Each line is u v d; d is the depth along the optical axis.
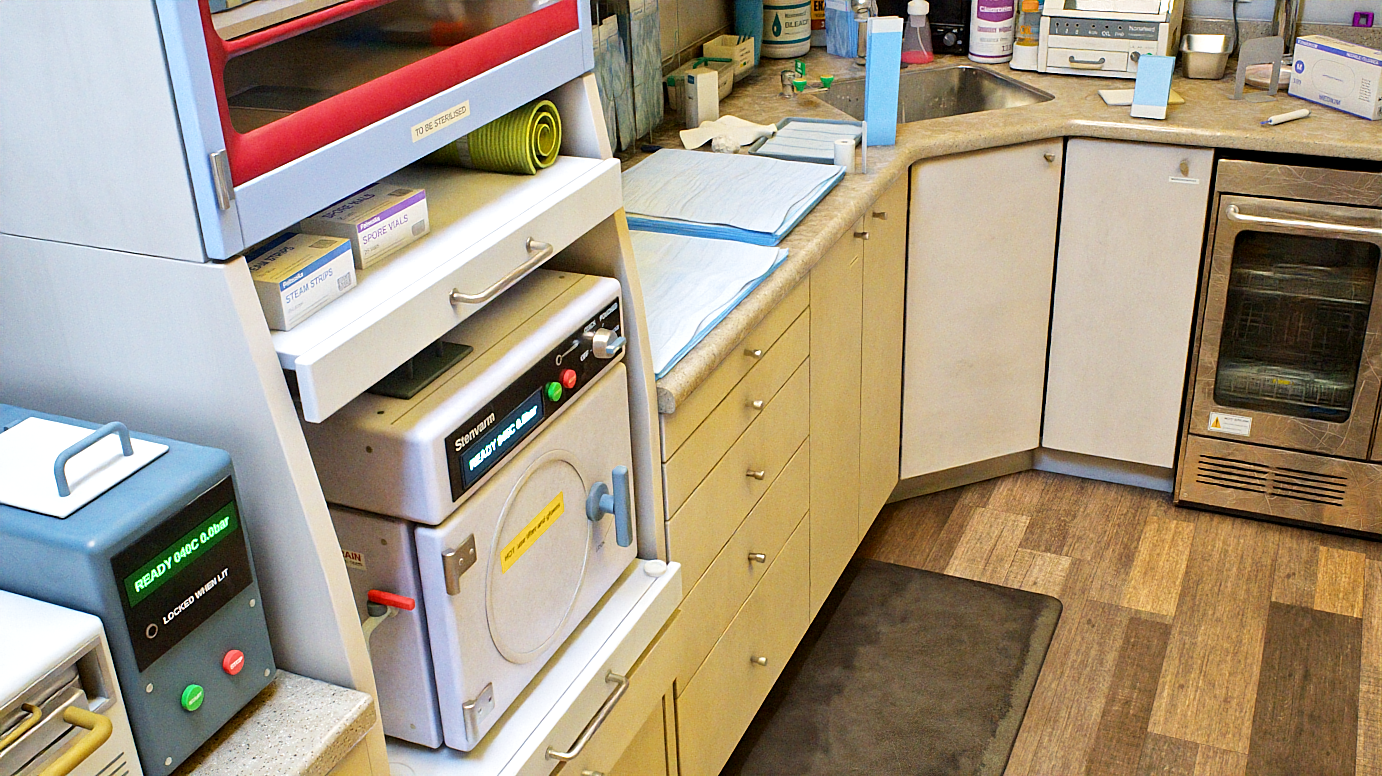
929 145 2.971
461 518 1.577
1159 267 3.156
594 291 1.816
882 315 2.986
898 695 2.783
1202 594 3.073
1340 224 2.919
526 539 1.722
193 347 1.301
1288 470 3.231
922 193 3.037
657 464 2.024
